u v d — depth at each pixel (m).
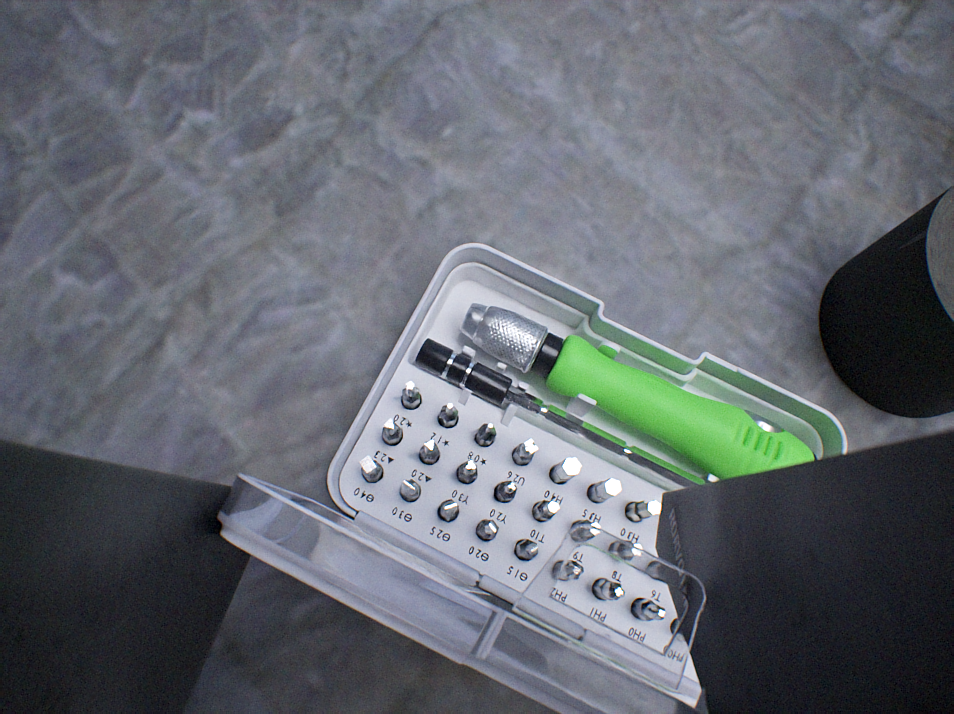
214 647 0.177
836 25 0.240
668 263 0.212
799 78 0.233
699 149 0.223
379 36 0.227
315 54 0.223
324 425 0.193
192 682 0.096
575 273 0.209
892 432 0.203
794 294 0.212
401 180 0.214
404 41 0.227
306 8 0.228
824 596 0.063
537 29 0.231
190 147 0.212
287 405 0.194
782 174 0.223
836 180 0.223
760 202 0.220
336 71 0.222
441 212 0.212
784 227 0.218
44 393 0.190
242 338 0.198
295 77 0.221
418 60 0.225
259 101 0.218
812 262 0.215
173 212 0.206
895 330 0.178
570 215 0.214
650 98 0.227
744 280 0.212
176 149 0.212
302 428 0.192
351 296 0.203
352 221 0.209
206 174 0.210
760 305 0.210
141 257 0.202
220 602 0.107
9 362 0.192
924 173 0.226
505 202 0.214
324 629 0.179
